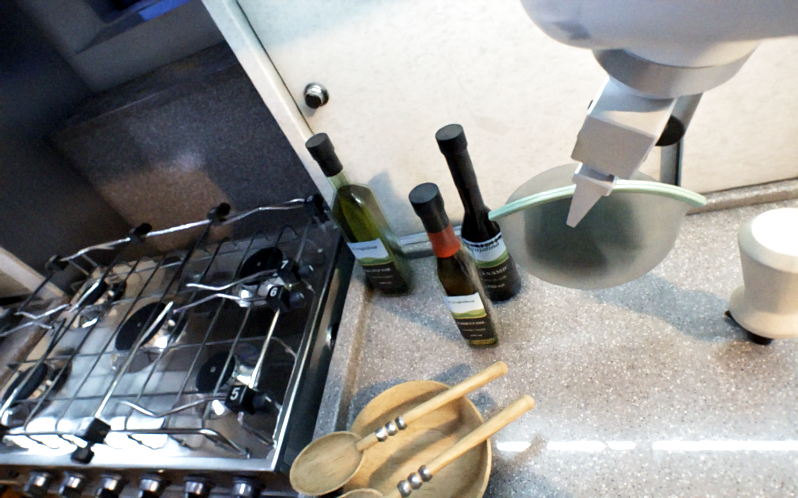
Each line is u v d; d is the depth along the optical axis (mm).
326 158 568
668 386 486
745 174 589
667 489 423
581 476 457
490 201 711
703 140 563
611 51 224
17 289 1139
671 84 216
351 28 545
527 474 477
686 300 546
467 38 535
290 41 567
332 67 585
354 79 593
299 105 633
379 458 537
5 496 950
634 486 434
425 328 665
